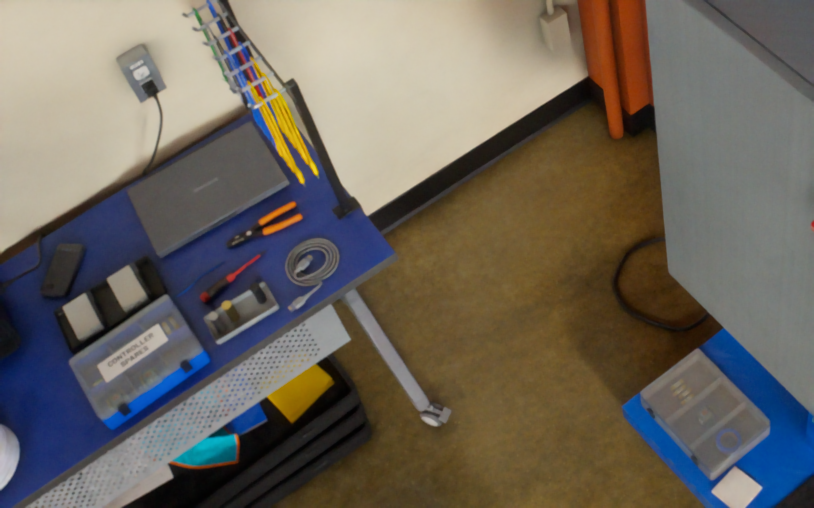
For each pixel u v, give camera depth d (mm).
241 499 2642
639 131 3507
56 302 2305
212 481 2645
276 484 2721
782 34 1429
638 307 3118
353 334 3095
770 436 2655
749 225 1694
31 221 2430
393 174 3201
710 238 1848
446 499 2778
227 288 2315
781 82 1385
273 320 2260
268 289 2291
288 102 2770
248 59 2459
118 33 2315
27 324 2271
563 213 3333
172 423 2391
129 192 2466
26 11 2130
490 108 3318
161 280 2333
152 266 2332
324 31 2714
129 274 2306
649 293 3145
